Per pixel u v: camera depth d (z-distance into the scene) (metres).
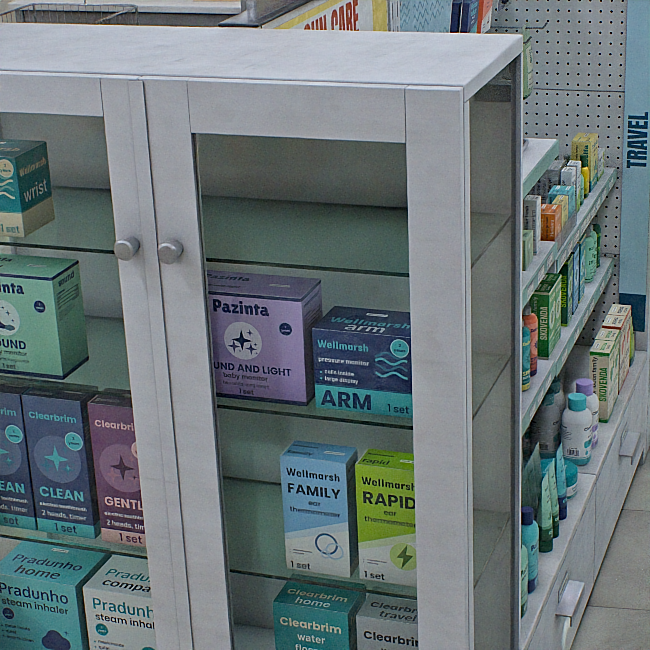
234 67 2.073
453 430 2.078
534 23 3.614
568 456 3.237
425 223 1.981
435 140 1.935
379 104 1.943
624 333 3.570
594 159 3.489
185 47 2.221
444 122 1.922
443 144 1.933
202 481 2.254
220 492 2.258
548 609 2.802
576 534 3.026
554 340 3.207
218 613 2.334
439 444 2.094
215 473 2.241
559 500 3.008
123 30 2.372
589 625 3.246
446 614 2.192
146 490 2.296
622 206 3.697
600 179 3.577
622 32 3.551
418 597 2.197
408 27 3.093
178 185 2.086
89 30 2.385
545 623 2.785
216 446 2.229
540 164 2.820
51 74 2.097
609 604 3.319
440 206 1.965
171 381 2.208
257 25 2.341
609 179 3.575
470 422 2.104
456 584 2.167
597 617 3.273
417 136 1.941
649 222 3.690
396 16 2.998
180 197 2.092
